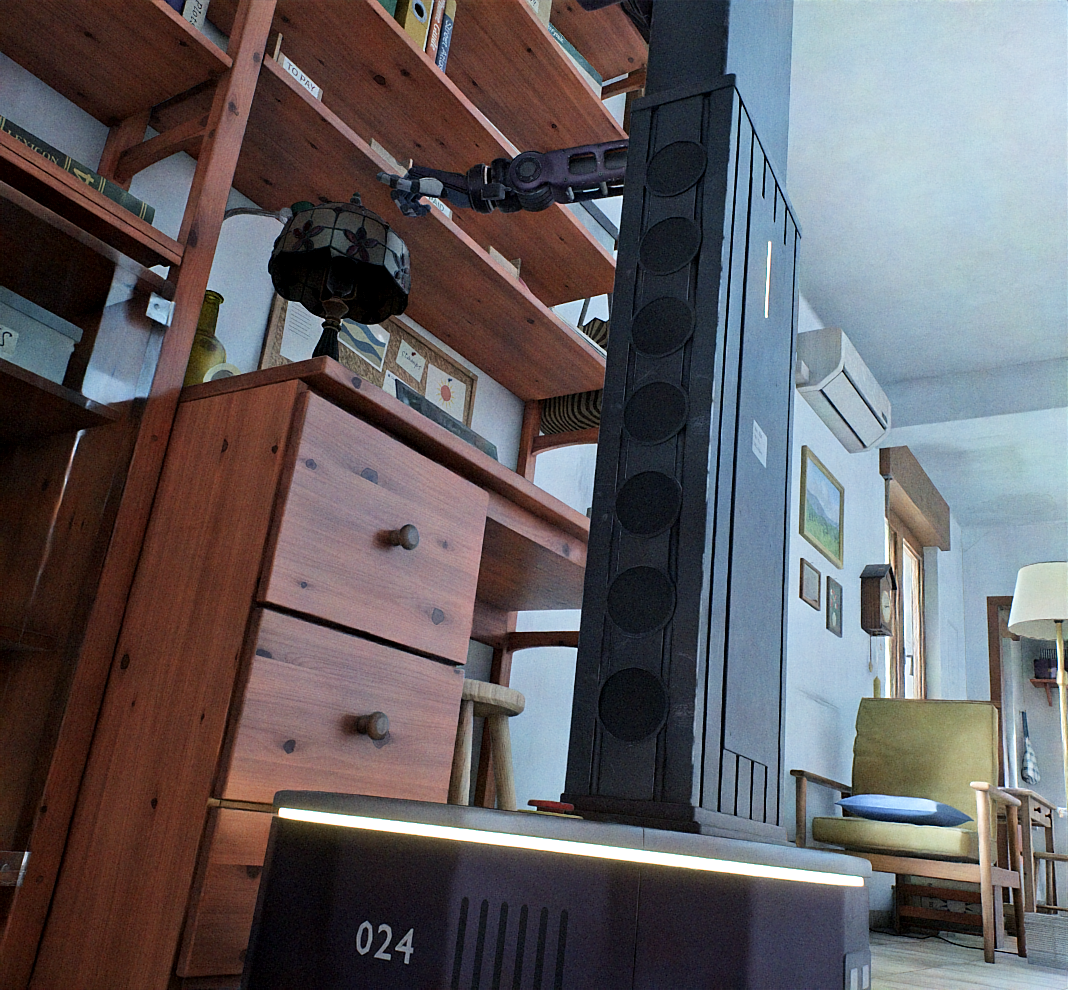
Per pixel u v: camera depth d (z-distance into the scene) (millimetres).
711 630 784
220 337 1766
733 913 657
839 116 3502
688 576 780
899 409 5264
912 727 4260
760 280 967
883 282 4446
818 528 4510
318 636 1152
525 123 2480
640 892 643
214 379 1364
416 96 1910
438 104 1924
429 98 1911
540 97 2388
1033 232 3996
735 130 924
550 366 2329
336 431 1206
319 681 1147
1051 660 8812
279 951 720
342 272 1390
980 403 5041
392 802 690
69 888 1103
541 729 2506
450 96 1899
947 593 6760
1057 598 4212
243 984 785
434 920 647
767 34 1113
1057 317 4562
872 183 3820
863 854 3676
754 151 980
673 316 871
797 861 696
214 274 1768
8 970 1064
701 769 750
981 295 4461
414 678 1286
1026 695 9123
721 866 669
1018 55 3161
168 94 1502
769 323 990
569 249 2339
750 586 880
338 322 1379
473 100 2424
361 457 1238
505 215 2240
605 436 861
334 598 1178
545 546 1612
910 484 5883
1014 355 4928
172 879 1020
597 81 2607
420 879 661
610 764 758
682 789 726
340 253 1312
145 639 1178
